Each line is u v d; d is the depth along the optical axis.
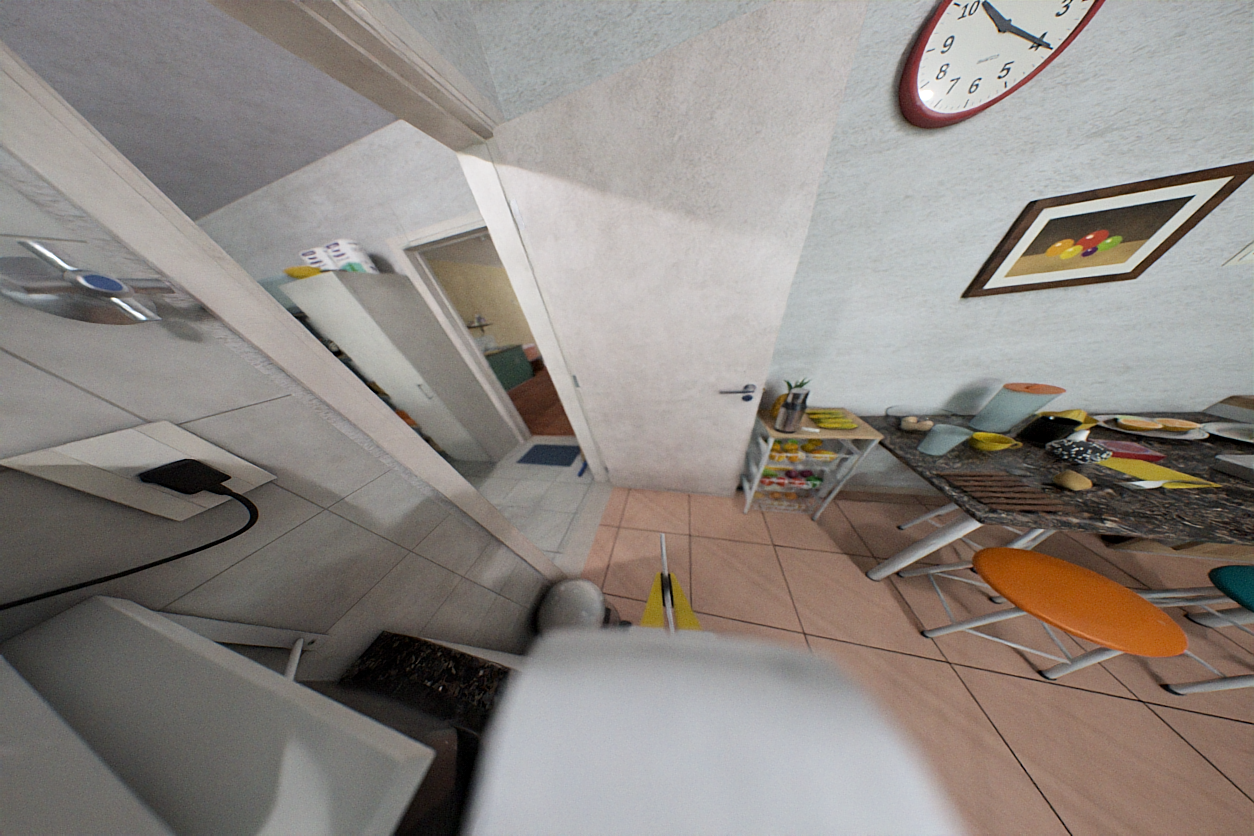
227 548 0.288
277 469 0.323
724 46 0.504
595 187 0.701
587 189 0.708
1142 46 0.489
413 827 0.178
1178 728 0.678
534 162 0.693
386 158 1.223
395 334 1.558
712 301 0.835
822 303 0.893
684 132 0.594
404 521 0.470
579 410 1.397
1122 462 0.735
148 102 0.886
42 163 0.201
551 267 0.877
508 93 0.695
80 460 0.213
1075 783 0.630
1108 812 0.594
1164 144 0.555
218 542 0.270
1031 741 0.691
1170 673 0.762
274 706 0.135
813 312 0.918
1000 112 0.567
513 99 0.700
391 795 0.106
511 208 0.809
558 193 0.729
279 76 0.867
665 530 1.468
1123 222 0.630
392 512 0.450
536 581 0.894
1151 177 0.587
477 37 0.632
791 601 1.064
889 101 0.586
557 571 1.039
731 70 0.521
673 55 0.524
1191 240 0.638
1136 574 0.988
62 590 0.204
